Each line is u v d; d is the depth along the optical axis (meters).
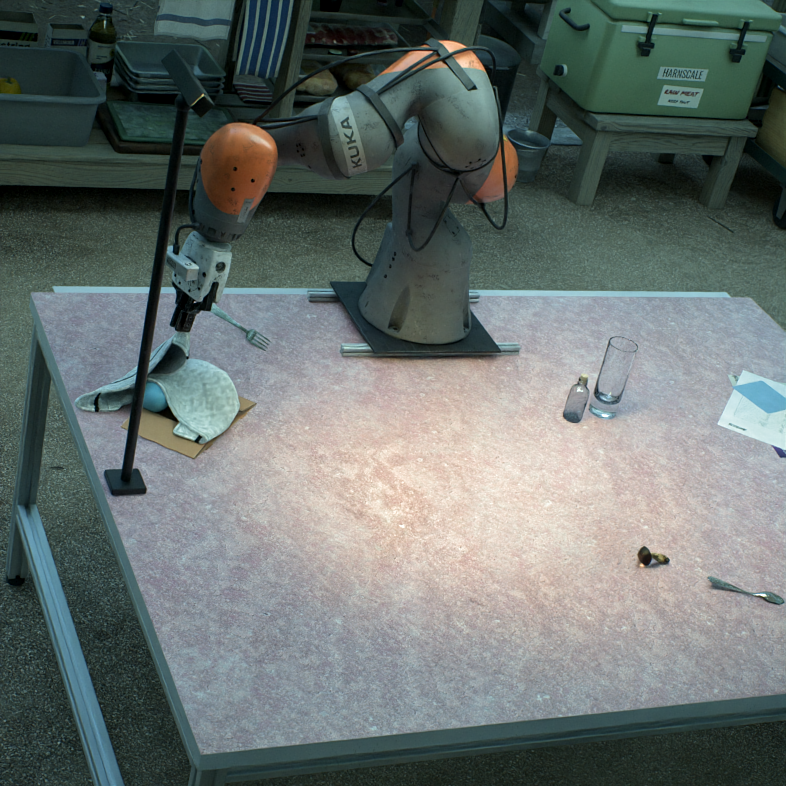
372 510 2.987
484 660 2.699
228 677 2.540
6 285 4.809
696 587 2.992
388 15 5.448
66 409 3.115
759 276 5.940
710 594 2.983
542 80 6.323
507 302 3.780
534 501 3.119
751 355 3.807
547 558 2.973
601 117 5.968
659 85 6.008
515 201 6.053
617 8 5.769
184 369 3.140
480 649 2.720
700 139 6.182
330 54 5.405
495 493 3.114
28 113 5.038
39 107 5.037
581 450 3.307
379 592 2.792
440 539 2.955
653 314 3.881
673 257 5.925
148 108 5.416
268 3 5.000
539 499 3.128
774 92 6.325
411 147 3.340
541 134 6.239
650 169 6.585
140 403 2.808
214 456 3.027
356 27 5.588
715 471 3.344
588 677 2.717
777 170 6.281
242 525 2.870
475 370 3.488
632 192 6.350
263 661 2.587
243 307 3.511
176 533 2.813
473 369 3.490
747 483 3.331
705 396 3.599
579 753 3.632
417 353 3.455
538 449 3.277
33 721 3.377
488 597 2.842
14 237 5.058
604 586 2.937
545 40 7.363
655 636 2.846
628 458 3.318
